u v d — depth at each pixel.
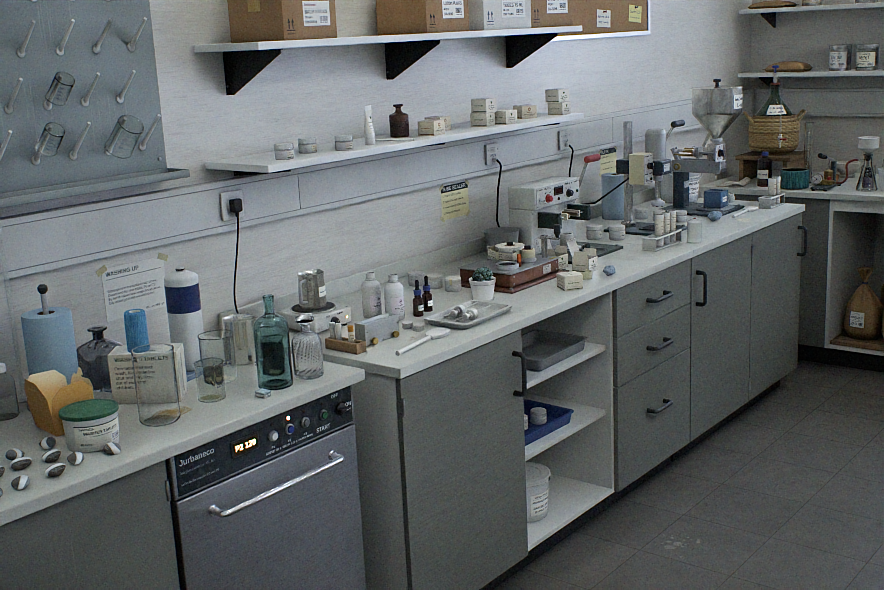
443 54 4.055
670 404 4.107
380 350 3.057
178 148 3.160
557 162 4.746
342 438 2.882
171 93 3.119
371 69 3.759
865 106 5.820
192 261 3.246
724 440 4.663
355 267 3.808
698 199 5.343
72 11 2.822
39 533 2.215
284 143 3.206
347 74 3.670
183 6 3.118
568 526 3.854
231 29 3.176
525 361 3.293
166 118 3.116
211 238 3.292
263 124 3.404
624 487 3.982
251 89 3.350
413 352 3.023
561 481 4.037
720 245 4.379
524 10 3.962
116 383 2.687
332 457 2.842
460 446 3.153
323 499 2.851
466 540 3.230
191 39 3.153
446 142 4.056
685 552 3.701
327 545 2.883
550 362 3.611
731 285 4.531
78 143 2.833
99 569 2.339
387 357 2.988
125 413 2.636
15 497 2.171
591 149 4.870
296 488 2.767
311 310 3.272
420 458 3.012
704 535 3.816
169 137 3.131
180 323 2.903
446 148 4.059
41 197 2.702
